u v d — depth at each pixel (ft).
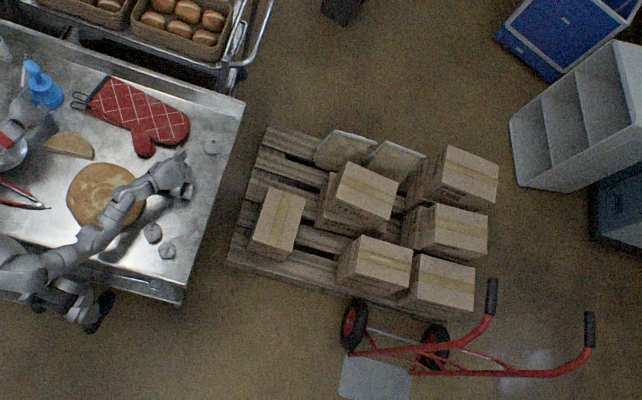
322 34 9.790
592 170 8.806
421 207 7.678
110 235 4.022
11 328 6.458
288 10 9.765
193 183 4.891
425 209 7.686
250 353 7.204
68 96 4.845
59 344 6.547
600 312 9.273
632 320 9.419
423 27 10.679
